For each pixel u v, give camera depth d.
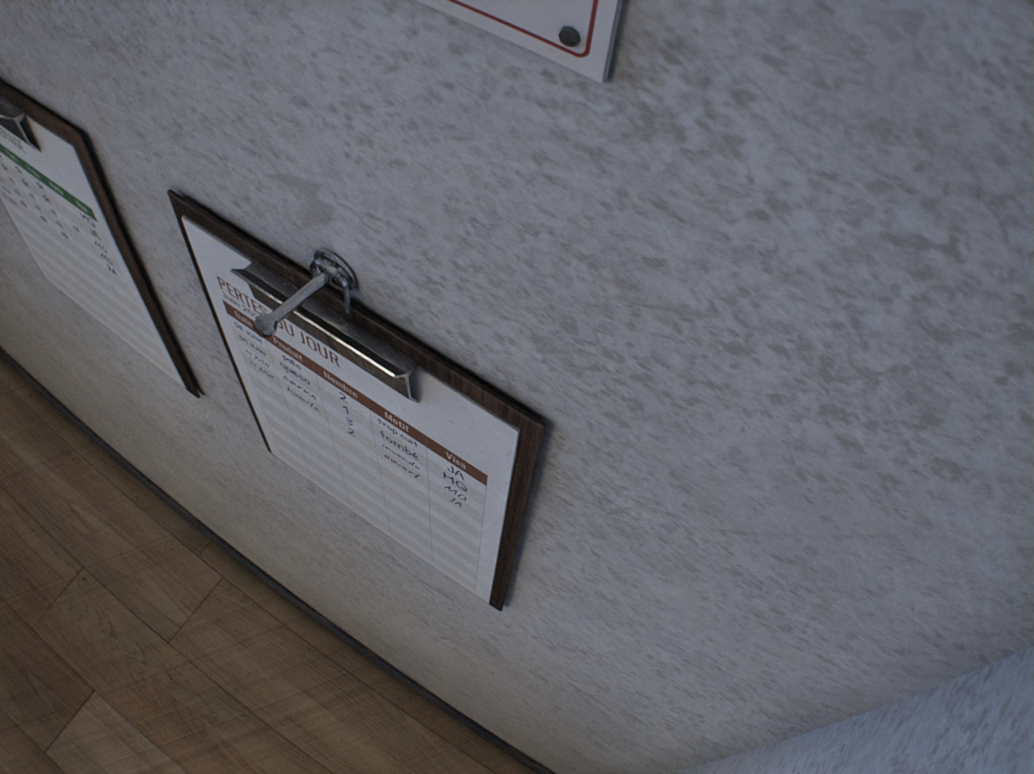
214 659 1.419
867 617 0.340
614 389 0.325
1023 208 0.165
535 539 0.499
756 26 0.175
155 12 0.310
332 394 0.491
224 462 0.895
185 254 0.493
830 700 0.430
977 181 0.168
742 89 0.191
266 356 0.512
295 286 0.409
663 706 0.621
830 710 0.441
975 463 0.234
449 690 1.201
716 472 0.326
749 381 0.273
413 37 0.242
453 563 0.610
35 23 0.381
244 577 1.498
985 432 0.222
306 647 1.444
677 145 0.217
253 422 0.687
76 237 0.585
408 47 0.247
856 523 0.295
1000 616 0.280
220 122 0.348
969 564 0.270
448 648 0.935
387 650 1.250
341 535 0.807
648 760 0.810
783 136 0.194
